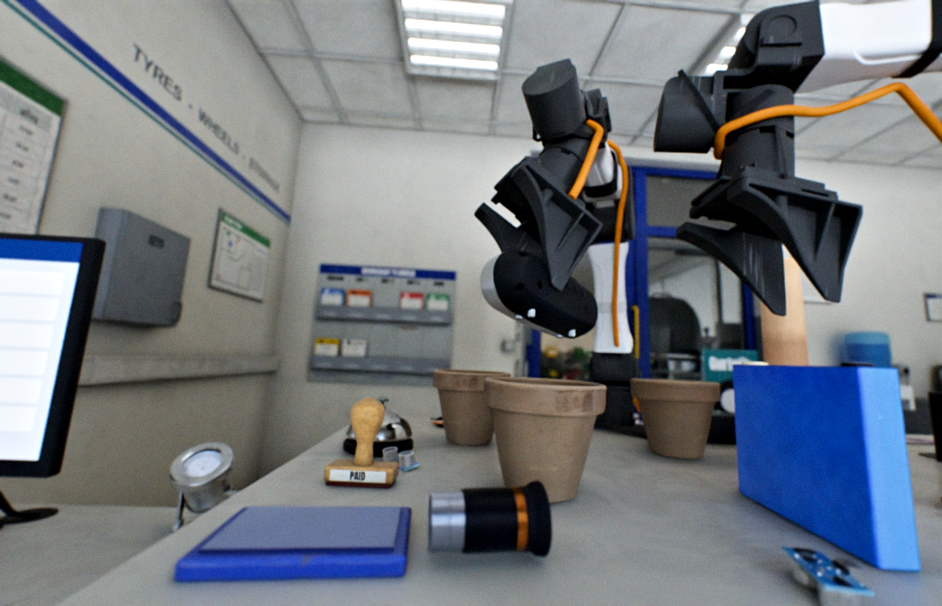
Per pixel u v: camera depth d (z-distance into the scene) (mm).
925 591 228
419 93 2938
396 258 3238
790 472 327
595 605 201
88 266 570
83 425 1514
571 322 411
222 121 2264
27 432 530
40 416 534
